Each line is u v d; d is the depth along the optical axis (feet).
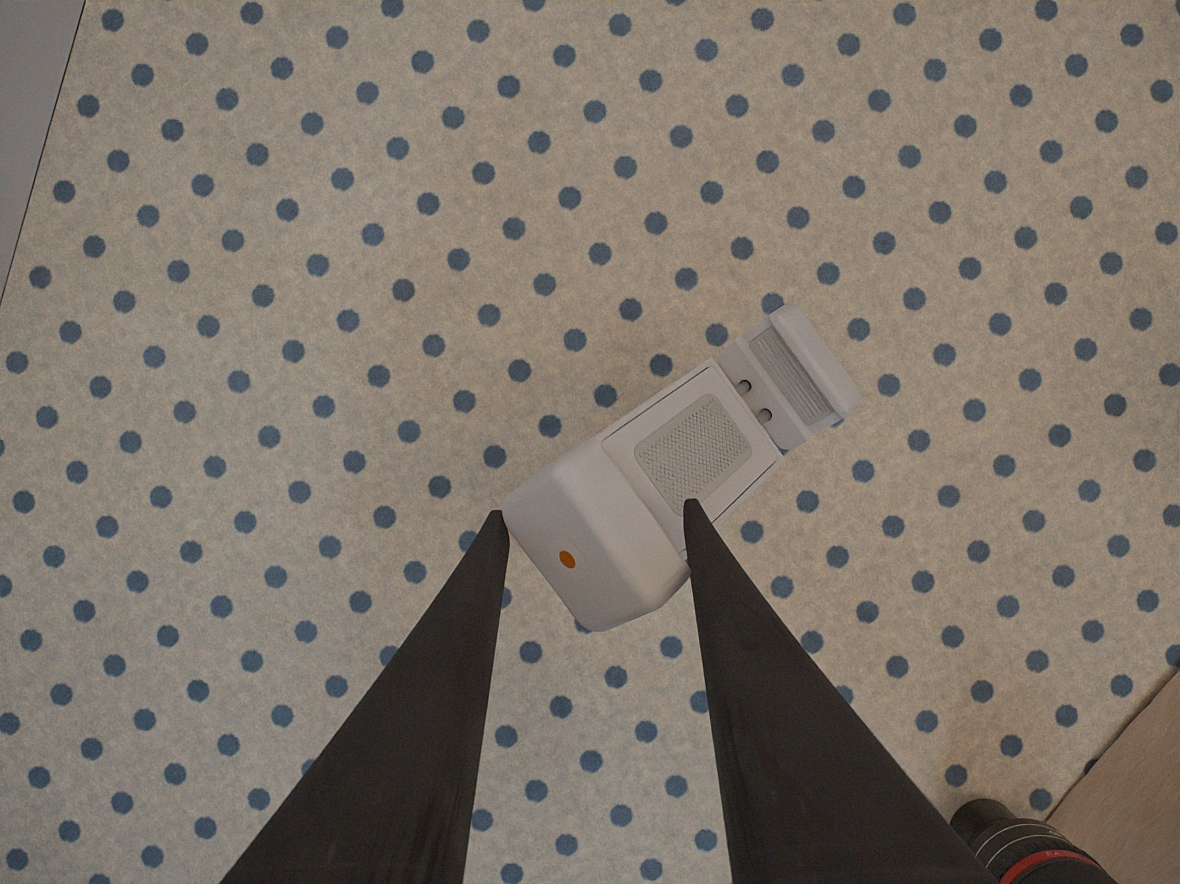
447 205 1.155
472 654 0.508
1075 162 1.147
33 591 1.169
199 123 1.155
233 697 1.170
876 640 1.161
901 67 1.146
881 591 1.160
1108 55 1.144
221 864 1.174
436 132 1.153
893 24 1.145
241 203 1.157
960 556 1.158
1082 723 1.161
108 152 1.157
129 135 1.156
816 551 1.160
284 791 1.172
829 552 1.160
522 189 1.153
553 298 1.156
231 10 1.152
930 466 1.156
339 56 1.152
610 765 1.167
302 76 1.153
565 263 1.155
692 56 1.148
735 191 1.151
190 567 1.167
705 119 1.150
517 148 1.152
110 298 1.161
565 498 0.567
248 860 0.389
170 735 1.171
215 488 1.164
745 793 0.408
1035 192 1.148
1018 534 1.157
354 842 0.392
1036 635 1.160
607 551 0.564
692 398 0.774
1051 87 1.145
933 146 1.148
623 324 1.156
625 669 1.165
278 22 1.152
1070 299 1.150
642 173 1.152
